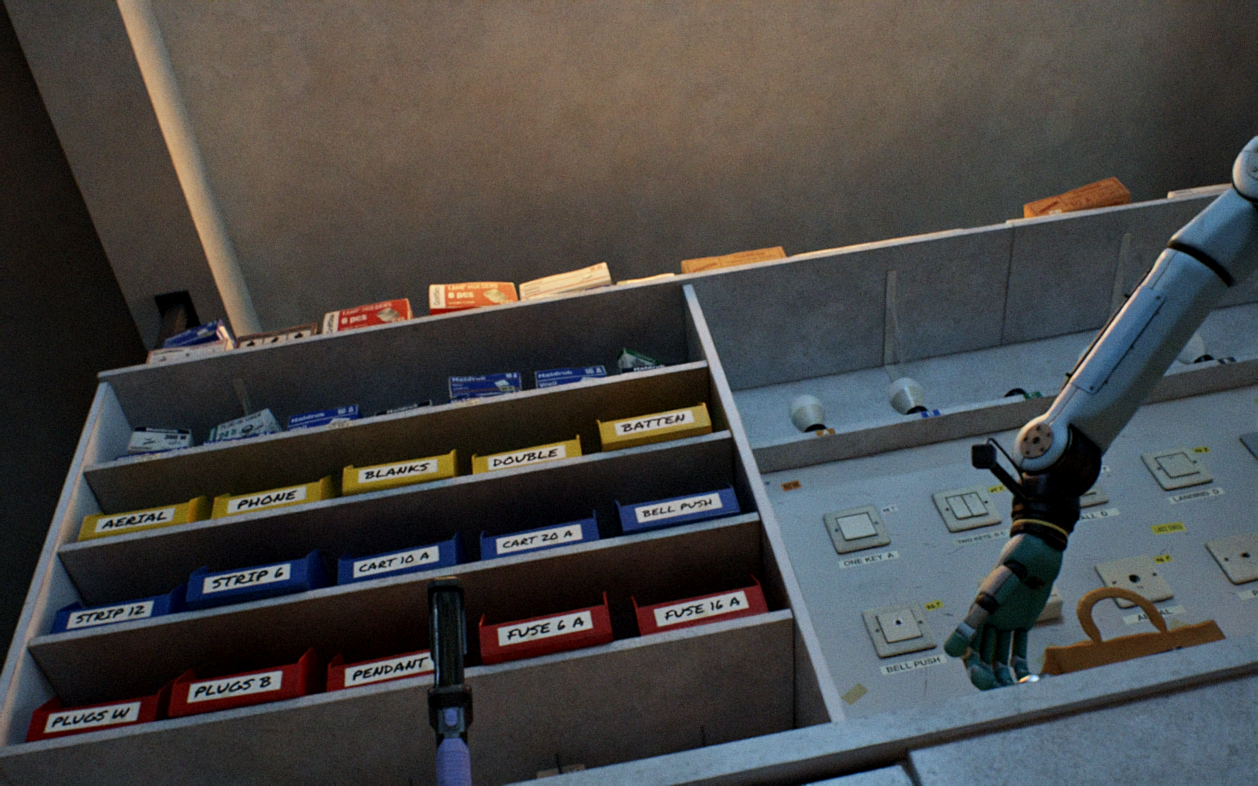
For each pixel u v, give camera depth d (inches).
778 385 85.47
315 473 72.35
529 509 67.70
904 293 82.47
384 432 71.32
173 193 98.72
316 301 117.31
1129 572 64.57
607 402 72.72
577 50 106.07
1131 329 47.54
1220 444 72.43
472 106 107.67
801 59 110.09
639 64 107.85
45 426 120.81
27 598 60.90
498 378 75.71
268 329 118.32
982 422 74.66
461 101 107.20
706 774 39.44
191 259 102.72
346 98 105.19
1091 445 48.66
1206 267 46.84
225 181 107.99
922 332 84.85
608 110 110.12
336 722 55.33
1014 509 48.05
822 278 80.56
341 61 103.05
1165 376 74.92
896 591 65.53
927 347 85.78
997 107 116.49
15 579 132.63
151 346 107.33
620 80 108.50
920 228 123.82
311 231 112.57
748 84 110.79
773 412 83.11
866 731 40.20
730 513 61.71
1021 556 46.57
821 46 109.61
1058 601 62.11
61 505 66.67
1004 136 118.65
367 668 56.24
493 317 78.15
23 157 103.23
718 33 107.24
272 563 67.03
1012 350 86.31
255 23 99.73
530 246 117.57
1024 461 48.40
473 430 72.33
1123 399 47.37
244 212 110.19
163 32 98.81
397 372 79.54
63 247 109.13
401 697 54.96
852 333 83.86
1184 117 120.65
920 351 85.90
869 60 111.24
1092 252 82.97
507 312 78.10
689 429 66.85
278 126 105.68
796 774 40.07
